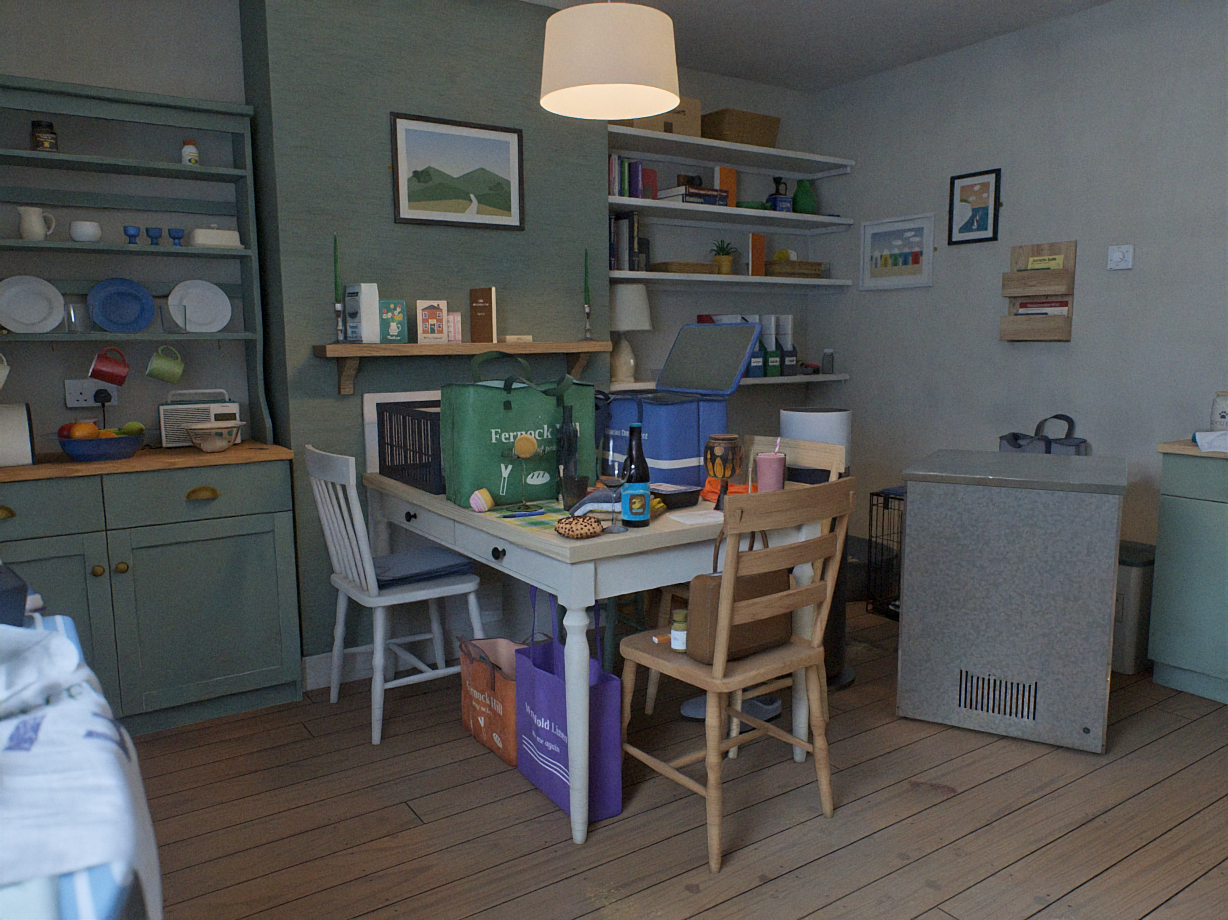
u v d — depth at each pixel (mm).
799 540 2518
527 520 2343
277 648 3027
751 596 2165
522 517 2382
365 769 2601
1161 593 3085
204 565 2871
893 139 4297
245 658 2973
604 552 2109
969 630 2756
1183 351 3328
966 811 2343
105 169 2909
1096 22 3484
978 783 2488
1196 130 3231
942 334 4166
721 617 2011
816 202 4509
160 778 2559
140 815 760
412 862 2137
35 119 2867
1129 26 3387
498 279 3435
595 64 2304
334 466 2667
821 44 3902
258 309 3104
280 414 3158
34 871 609
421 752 2705
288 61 2936
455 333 3263
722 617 2010
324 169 3036
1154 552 3316
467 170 3311
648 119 3807
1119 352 3517
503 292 3452
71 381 2971
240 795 2459
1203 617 2982
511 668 2938
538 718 2407
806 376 4469
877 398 4505
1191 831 2239
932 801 2394
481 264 3389
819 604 2234
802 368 4685
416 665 2948
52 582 2644
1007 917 1916
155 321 3118
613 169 3881
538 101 3445
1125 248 3443
